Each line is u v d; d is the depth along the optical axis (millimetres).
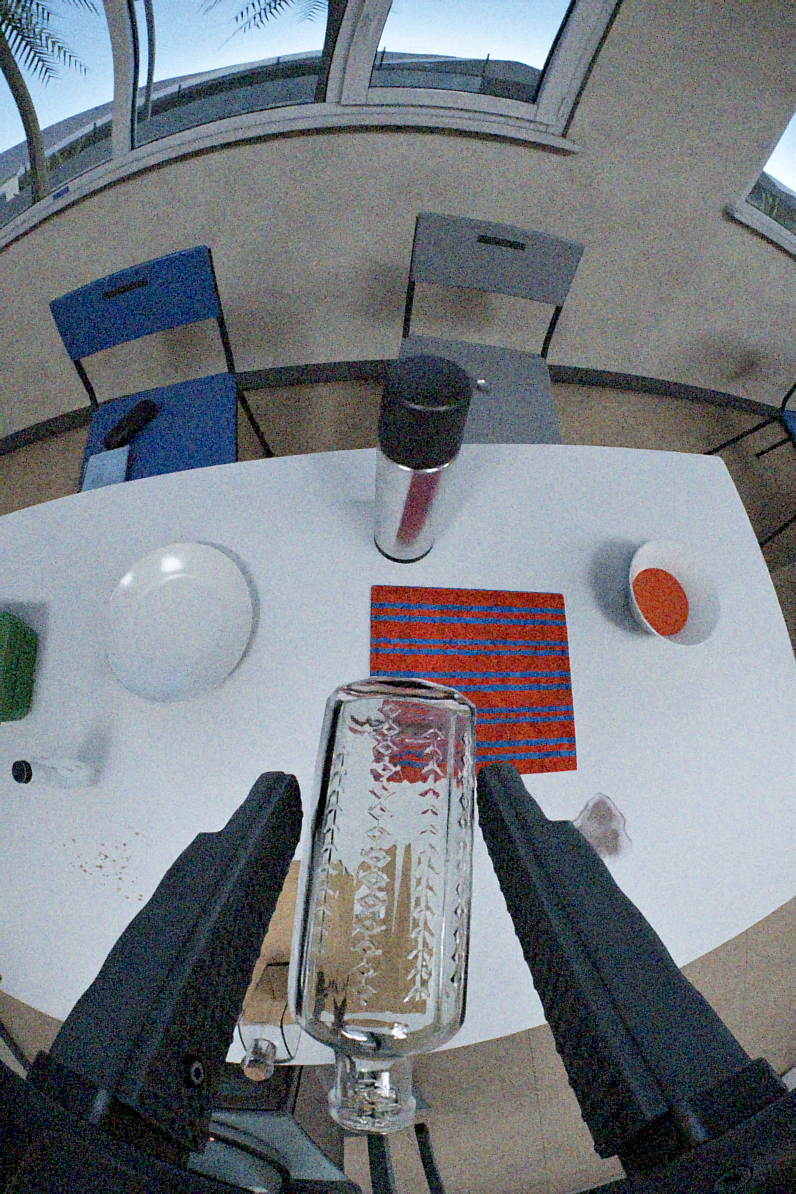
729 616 595
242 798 433
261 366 1353
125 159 412
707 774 517
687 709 540
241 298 1058
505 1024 391
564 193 840
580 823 477
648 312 1302
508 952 422
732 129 389
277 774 125
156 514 509
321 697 479
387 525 457
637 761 509
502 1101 861
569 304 1276
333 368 1443
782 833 507
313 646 493
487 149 696
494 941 424
